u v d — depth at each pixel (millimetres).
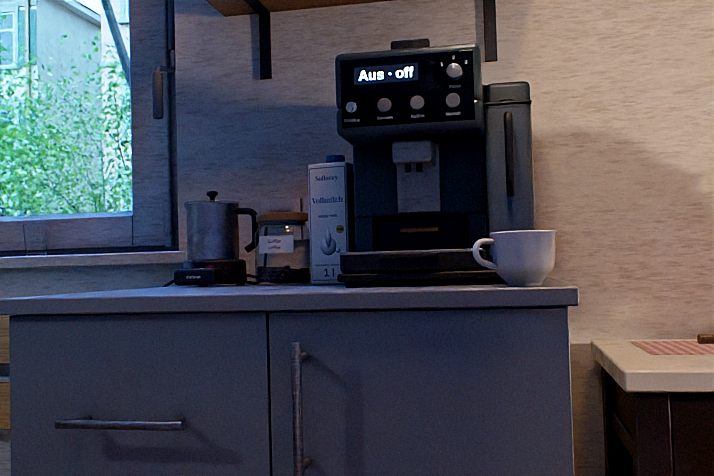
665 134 1387
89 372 956
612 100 1408
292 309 894
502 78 1449
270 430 914
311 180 1222
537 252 864
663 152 1387
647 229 1388
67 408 961
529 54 1440
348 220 1198
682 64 1385
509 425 852
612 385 1316
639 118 1397
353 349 890
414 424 873
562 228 1418
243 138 1549
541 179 1429
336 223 1202
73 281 1615
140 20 1715
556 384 843
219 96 1562
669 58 1390
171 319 937
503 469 852
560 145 1424
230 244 1366
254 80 1548
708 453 987
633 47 1403
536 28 1439
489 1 1451
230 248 1366
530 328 851
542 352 847
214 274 1299
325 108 1517
